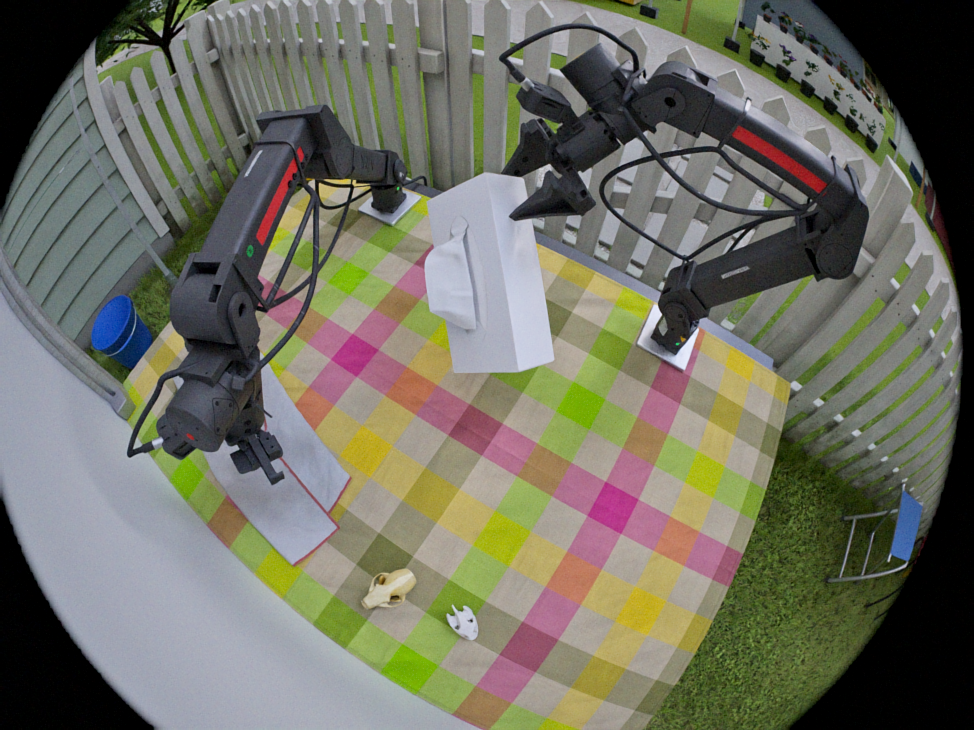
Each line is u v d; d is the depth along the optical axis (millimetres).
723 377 643
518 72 361
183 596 285
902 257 534
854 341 818
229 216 345
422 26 960
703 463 576
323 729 225
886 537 994
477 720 410
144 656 147
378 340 685
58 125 737
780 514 1195
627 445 596
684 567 503
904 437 795
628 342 677
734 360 658
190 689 156
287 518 545
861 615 846
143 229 1589
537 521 548
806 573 1046
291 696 252
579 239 1334
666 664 433
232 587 402
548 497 564
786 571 1071
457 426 616
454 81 1090
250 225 343
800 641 903
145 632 177
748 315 1110
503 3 794
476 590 505
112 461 405
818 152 298
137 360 1480
